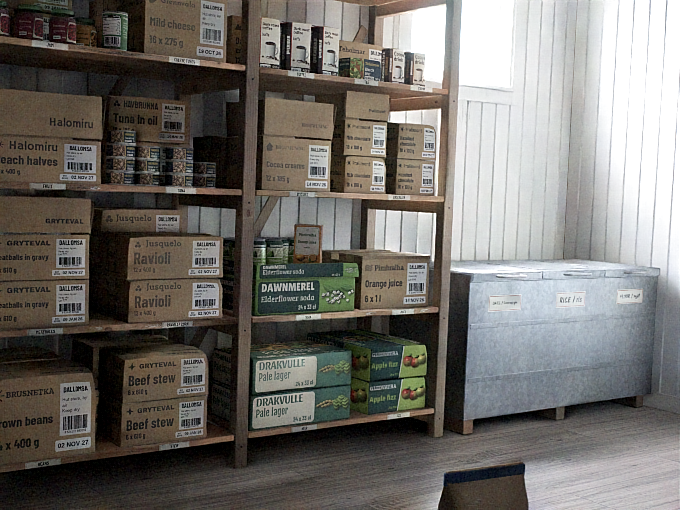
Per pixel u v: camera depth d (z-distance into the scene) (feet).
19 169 8.594
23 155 8.603
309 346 11.097
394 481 9.911
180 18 9.470
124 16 9.140
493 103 14.134
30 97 8.600
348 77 10.776
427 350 12.318
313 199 12.447
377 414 11.259
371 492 9.524
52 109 8.717
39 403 8.886
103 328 9.172
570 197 15.130
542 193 14.877
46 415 8.932
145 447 9.522
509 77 14.279
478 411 11.926
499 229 14.408
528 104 14.550
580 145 14.958
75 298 9.047
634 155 14.150
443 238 11.546
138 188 9.263
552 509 9.216
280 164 10.185
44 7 9.446
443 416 11.773
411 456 10.866
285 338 12.369
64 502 8.889
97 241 10.063
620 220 14.365
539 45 14.607
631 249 14.211
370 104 10.864
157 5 9.328
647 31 13.945
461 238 13.999
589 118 14.811
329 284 10.700
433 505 9.201
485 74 14.312
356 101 10.754
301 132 10.296
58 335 10.658
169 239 9.525
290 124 10.207
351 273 10.833
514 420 12.784
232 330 10.126
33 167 8.662
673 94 13.607
